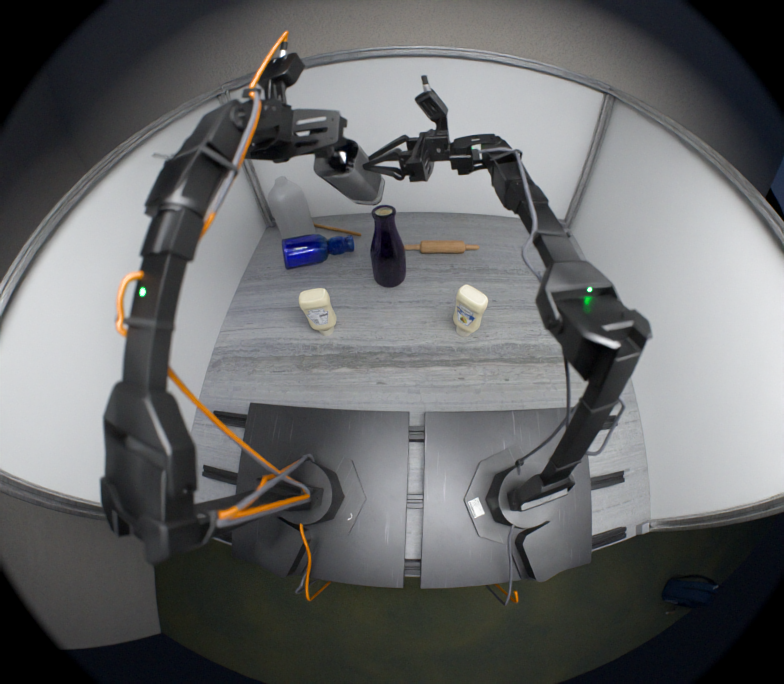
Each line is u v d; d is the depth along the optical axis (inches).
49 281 7.96
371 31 19.59
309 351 28.82
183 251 6.23
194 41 14.65
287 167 32.55
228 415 24.35
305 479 18.29
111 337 14.67
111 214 12.69
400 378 26.91
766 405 6.52
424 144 13.96
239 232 33.16
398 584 16.69
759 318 7.59
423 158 13.85
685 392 16.21
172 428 5.60
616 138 20.63
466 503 19.46
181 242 6.07
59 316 9.26
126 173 12.84
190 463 5.82
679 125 9.90
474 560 17.32
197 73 19.80
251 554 17.69
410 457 23.26
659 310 20.17
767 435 5.89
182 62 17.01
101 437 12.74
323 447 22.22
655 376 20.82
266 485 9.33
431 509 19.73
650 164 16.77
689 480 13.48
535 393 25.32
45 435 7.24
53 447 7.76
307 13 16.00
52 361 8.67
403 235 36.96
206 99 17.87
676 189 14.35
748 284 8.42
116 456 5.18
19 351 5.64
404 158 14.69
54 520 16.24
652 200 18.31
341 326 30.12
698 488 12.05
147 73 15.60
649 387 21.68
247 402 26.25
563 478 13.31
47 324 8.17
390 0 15.27
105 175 10.68
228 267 31.71
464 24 17.91
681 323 17.01
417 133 28.64
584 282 9.91
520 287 31.74
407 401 25.77
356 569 17.42
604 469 20.81
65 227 8.42
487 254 34.62
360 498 20.09
